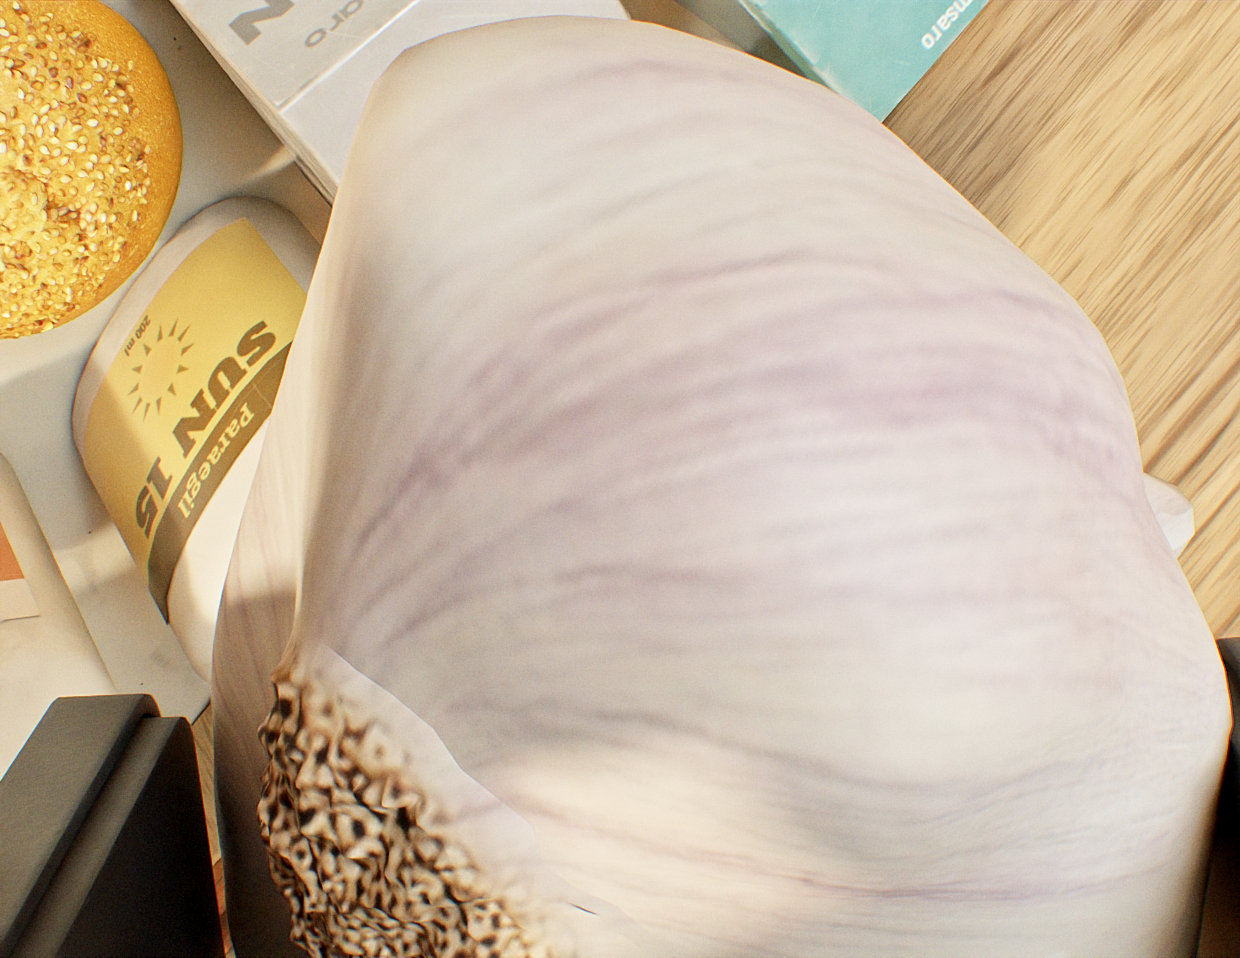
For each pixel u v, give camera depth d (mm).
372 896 92
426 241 85
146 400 420
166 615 398
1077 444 86
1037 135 423
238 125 439
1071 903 93
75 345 447
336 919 94
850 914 89
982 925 92
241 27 348
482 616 84
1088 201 407
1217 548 354
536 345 82
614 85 88
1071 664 83
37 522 430
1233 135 391
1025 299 86
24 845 100
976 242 88
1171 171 397
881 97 377
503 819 88
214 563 382
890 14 369
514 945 90
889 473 78
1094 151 411
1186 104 401
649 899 89
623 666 82
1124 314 389
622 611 81
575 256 83
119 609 484
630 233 83
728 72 91
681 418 79
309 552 93
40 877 97
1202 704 101
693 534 78
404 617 88
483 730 87
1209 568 354
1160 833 96
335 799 91
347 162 91
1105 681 86
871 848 83
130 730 114
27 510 427
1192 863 101
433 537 85
